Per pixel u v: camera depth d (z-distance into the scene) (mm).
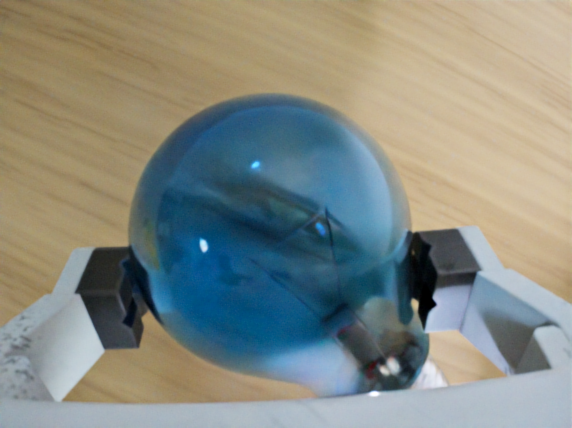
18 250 127
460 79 134
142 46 130
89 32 130
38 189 128
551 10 137
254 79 131
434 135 133
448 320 94
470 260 89
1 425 51
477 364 131
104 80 130
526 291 79
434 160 133
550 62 136
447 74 134
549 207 134
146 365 127
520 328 79
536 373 57
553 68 136
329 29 133
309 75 132
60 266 127
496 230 133
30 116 128
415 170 132
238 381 128
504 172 133
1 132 128
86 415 54
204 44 131
